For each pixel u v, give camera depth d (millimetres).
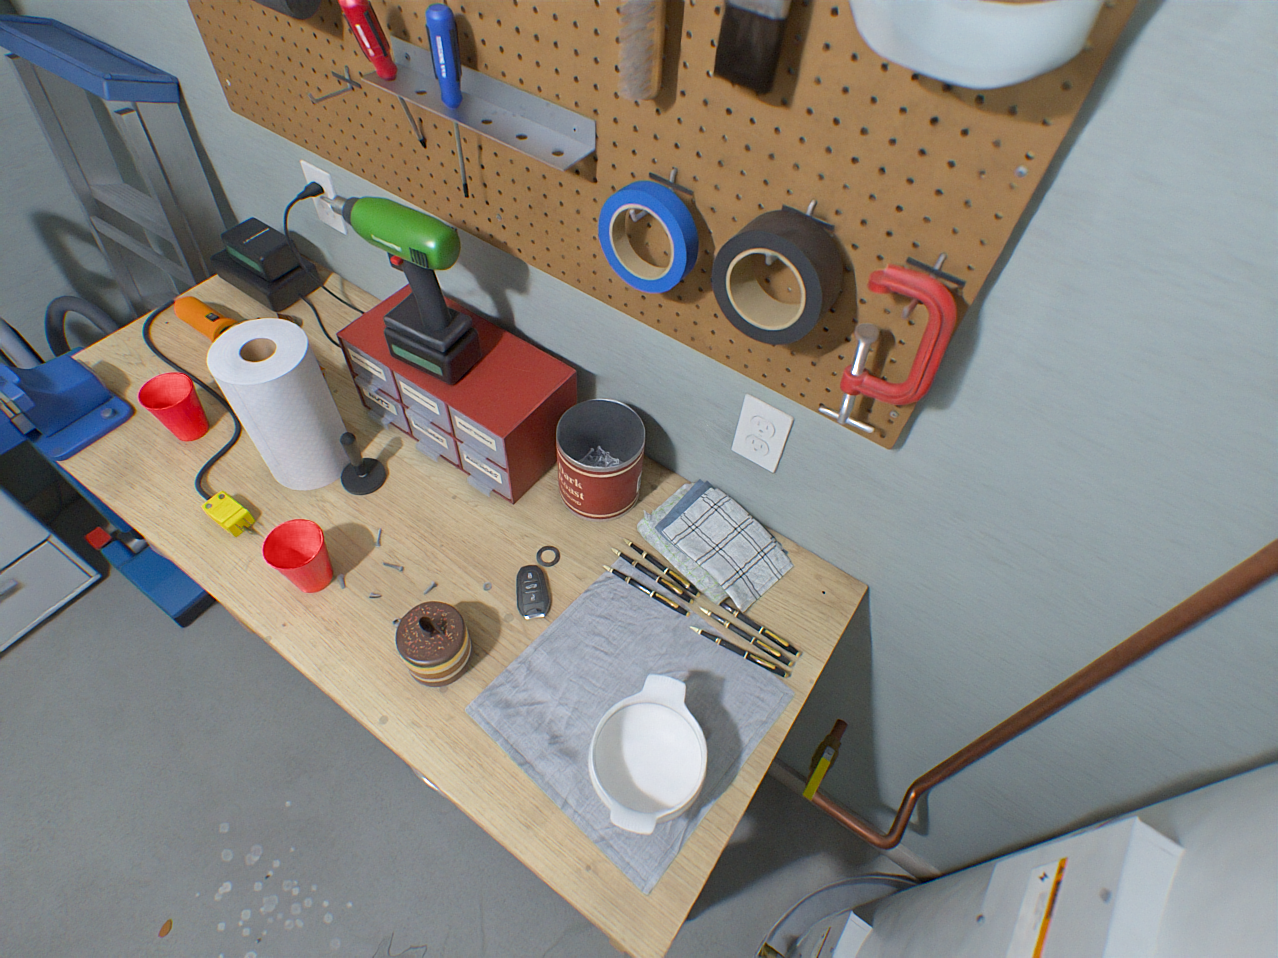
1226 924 427
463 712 885
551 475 1111
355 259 1295
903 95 554
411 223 830
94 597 1900
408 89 822
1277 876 413
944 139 557
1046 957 528
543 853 797
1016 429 716
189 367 1207
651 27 603
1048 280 604
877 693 1208
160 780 1641
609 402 1034
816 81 589
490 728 875
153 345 1226
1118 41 477
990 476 773
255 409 923
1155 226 533
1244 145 474
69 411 1090
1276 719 760
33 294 1736
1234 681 760
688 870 794
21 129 1560
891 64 545
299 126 1077
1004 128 528
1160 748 892
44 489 1989
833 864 1610
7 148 1556
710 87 644
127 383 1178
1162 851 509
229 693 1768
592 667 928
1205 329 558
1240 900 427
